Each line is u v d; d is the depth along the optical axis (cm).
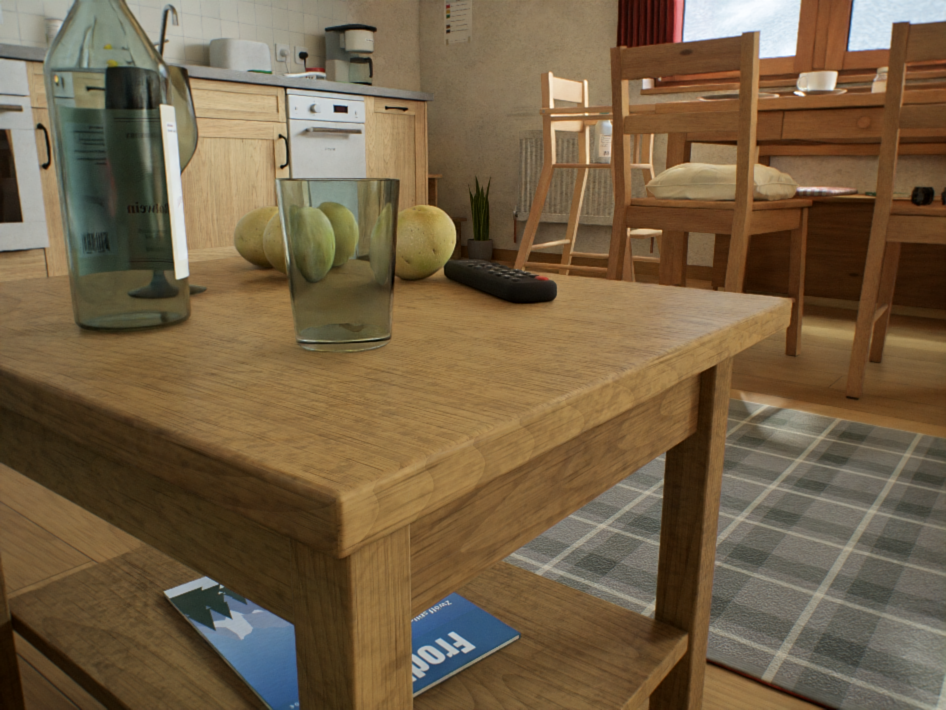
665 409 59.3
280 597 37.7
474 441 31.9
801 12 344.8
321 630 34.0
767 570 106.5
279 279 74.9
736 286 195.4
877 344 220.9
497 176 449.8
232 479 29.7
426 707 59.6
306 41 399.7
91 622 70.4
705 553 68.5
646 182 319.2
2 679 71.5
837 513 124.2
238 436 31.6
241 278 75.5
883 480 137.4
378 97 368.4
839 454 149.8
